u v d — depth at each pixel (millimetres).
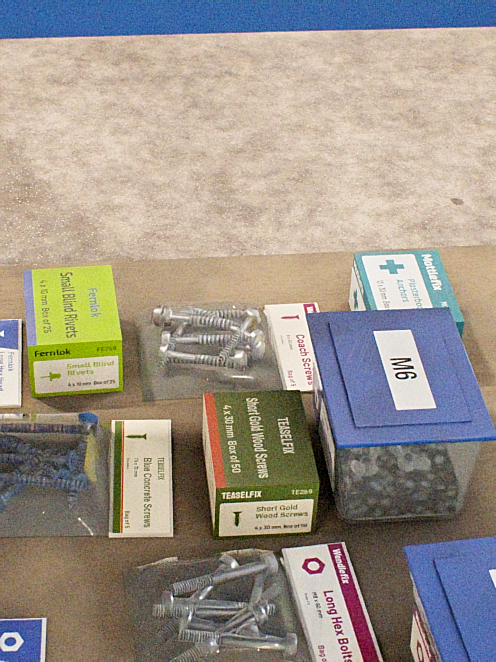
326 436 885
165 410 959
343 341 896
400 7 357
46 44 1835
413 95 1766
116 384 969
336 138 1677
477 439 834
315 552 860
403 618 825
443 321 918
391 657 803
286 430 881
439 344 897
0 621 809
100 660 793
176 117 1701
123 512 880
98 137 1658
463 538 877
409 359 884
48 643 801
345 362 879
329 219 1542
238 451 865
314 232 1522
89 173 1597
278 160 1633
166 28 353
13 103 1713
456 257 1112
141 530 869
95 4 346
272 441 873
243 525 863
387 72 1810
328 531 877
